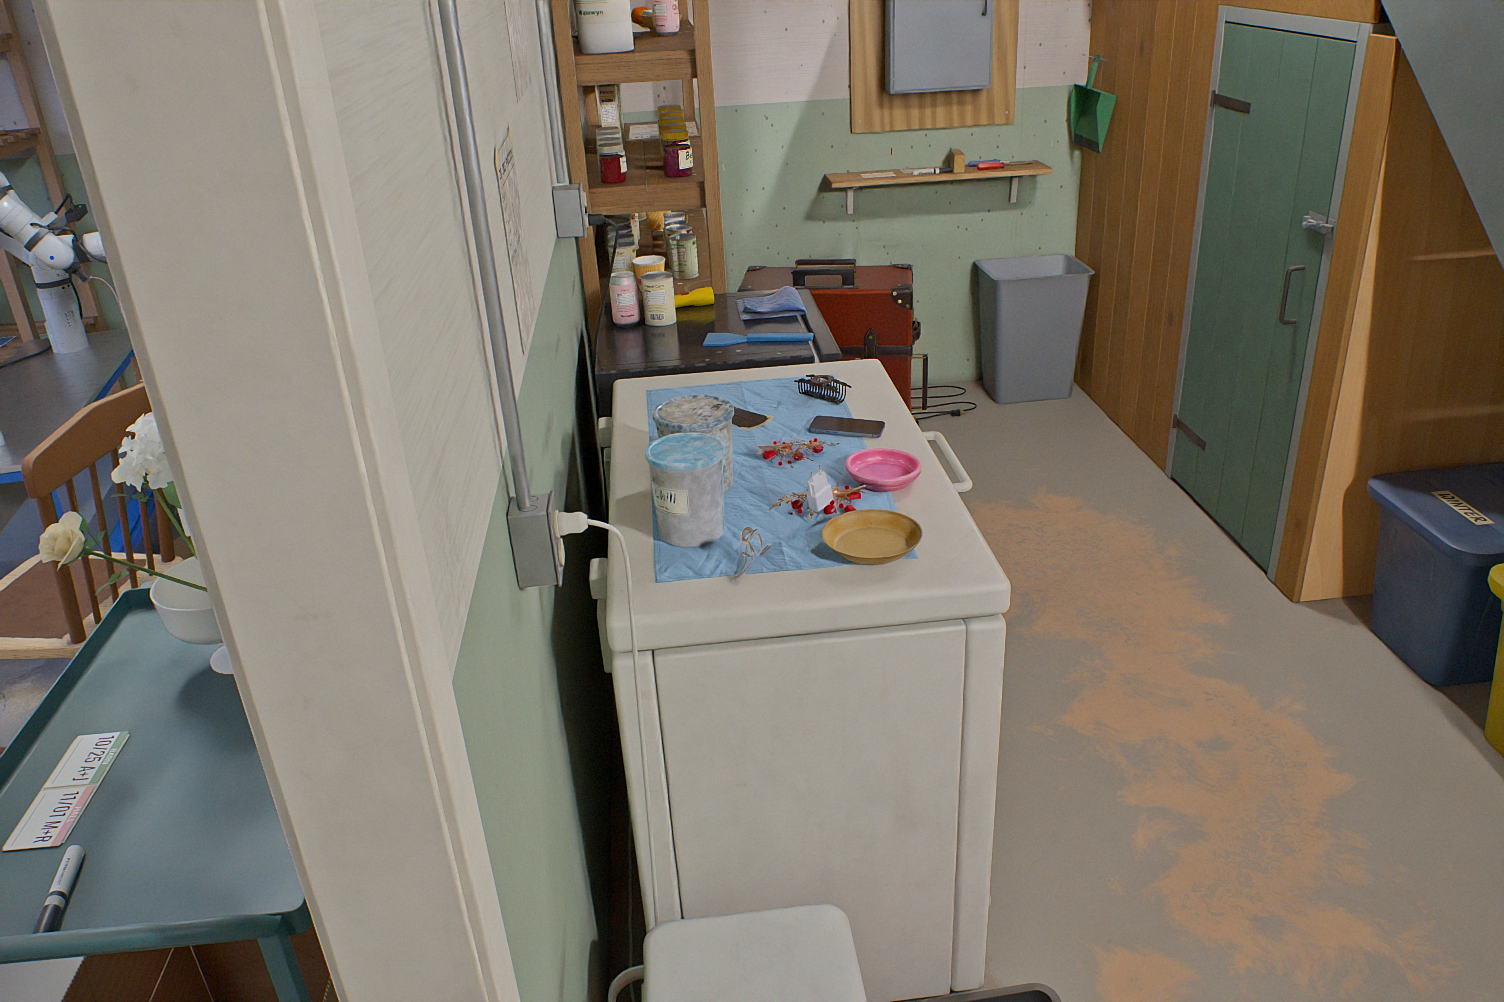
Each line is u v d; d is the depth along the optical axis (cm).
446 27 111.3
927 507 178.0
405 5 100.6
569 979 151.1
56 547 133.1
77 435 211.6
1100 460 386.3
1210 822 231.2
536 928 127.6
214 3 60.5
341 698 80.9
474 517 113.1
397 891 89.4
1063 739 257.0
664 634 154.6
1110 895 215.3
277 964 111.2
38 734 143.2
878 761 168.6
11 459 268.6
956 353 451.2
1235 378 321.9
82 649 156.1
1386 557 276.5
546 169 227.0
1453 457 286.8
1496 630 258.6
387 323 84.2
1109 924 209.1
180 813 129.5
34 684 295.0
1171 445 367.7
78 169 385.4
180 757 138.6
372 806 85.4
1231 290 319.4
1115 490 365.9
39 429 285.4
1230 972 198.0
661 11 310.6
